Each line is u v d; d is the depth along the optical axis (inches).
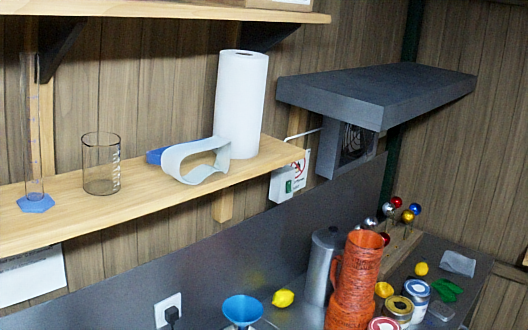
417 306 49.48
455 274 62.27
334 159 54.48
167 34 35.41
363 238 47.89
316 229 59.87
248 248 47.20
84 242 31.22
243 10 29.43
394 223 73.98
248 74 35.29
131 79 33.16
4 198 22.35
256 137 37.20
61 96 28.20
